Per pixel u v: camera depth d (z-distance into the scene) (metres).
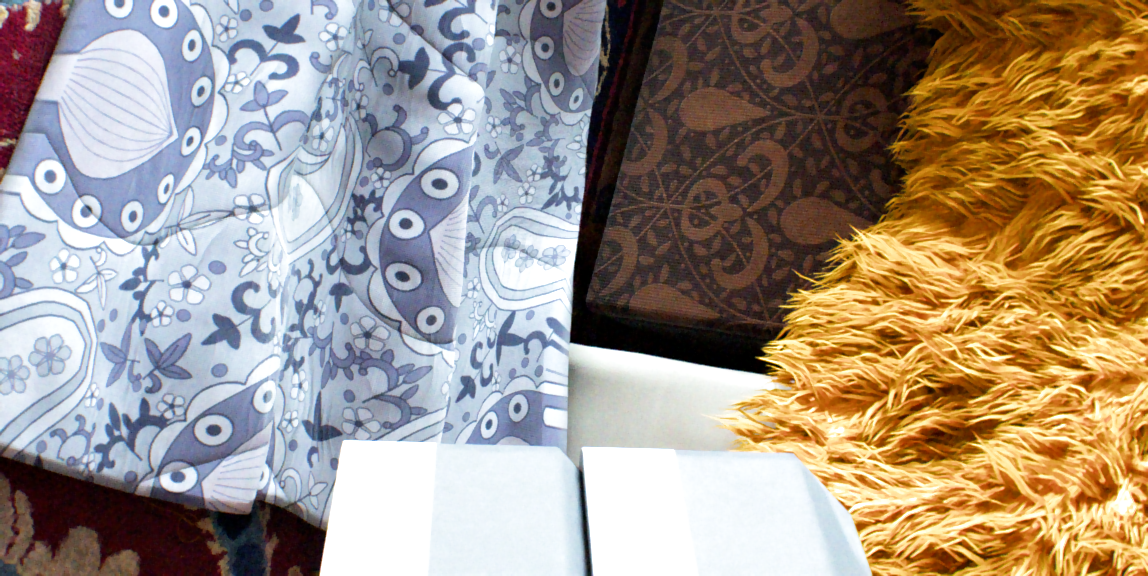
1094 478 0.866
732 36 1.179
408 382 1.041
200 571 1.029
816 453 0.959
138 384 0.934
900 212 1.051
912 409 0.970
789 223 1.115
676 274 1.155
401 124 1.028
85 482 0.963
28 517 0.938
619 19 1.261
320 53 0.961
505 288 1.154
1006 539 0.862
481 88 1.030
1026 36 1.030
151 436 0.934
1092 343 0.936
